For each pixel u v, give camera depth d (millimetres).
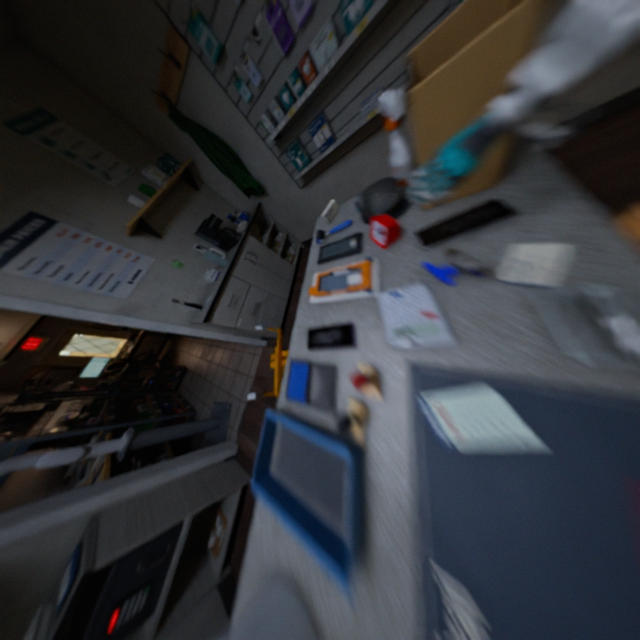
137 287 1187
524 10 171
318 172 1423
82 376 3770
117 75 1043
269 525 315
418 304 309
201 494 1132
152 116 1218
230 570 1118
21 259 859
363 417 285
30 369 3392
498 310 249
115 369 3642
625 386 167
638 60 774
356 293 415
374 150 1236
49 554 807
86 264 1021
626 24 124
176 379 3107
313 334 447
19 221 869
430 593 182
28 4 846
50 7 846
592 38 134
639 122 849
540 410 189
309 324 484
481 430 208
